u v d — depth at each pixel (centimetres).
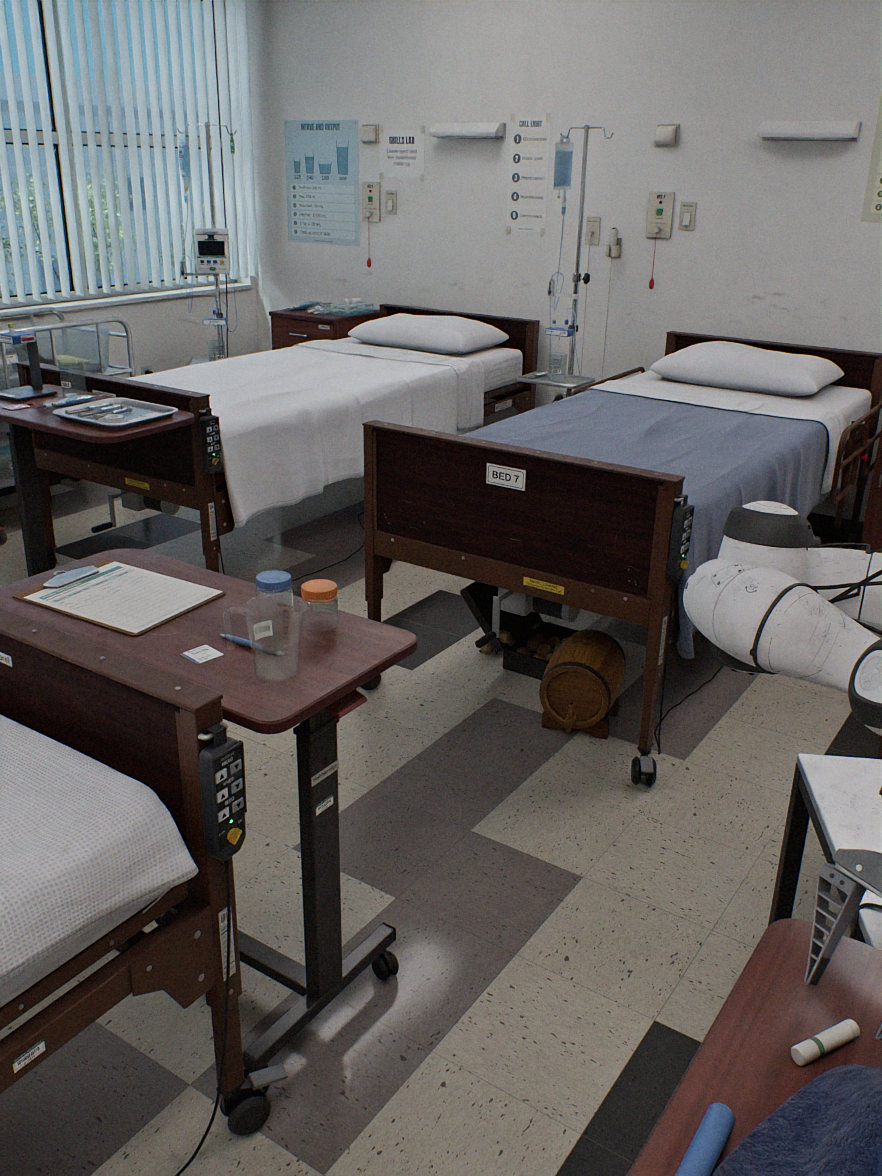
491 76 477.1
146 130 502.0
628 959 211.9
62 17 457.5
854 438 379.7
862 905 127.5
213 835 145.4
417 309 524.0
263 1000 199.9
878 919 125.7
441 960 210.7
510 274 502.7
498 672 329.7
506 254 500.6
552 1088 182.1
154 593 189.3
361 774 273.8
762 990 94.7
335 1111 176.9
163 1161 167.6
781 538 125.1
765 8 405.0
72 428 299.4
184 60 517.8
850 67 394.9
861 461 411.0
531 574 271.3
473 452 270.3
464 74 484.3
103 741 156.3
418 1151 170.1
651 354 474.8
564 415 352.0
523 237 492.8
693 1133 80.6
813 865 241.5
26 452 345.1
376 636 175.0
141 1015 195.9
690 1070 86.2
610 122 452.8
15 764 147.9
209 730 141.8
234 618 180.8
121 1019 194.9
